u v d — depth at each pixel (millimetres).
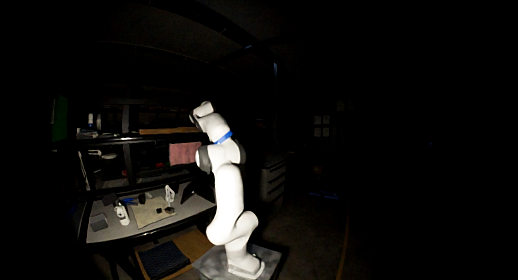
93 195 317
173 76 3193
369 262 585
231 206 424
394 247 569
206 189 983
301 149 3855
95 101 371
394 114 1921
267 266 496
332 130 3252
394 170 1926
